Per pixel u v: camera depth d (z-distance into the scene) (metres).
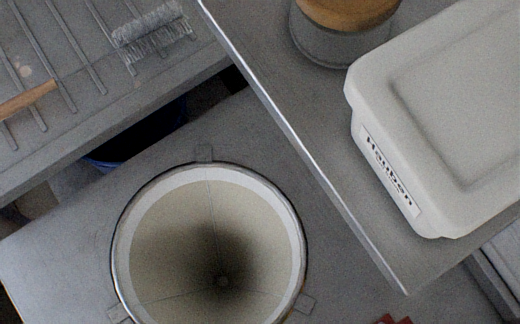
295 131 0.469
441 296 1.029
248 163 1.086
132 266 1.091
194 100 1.774
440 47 0.388
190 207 1.169
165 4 1.055
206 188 1.135
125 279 1.059
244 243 1.244
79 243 1.055
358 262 1.044
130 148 1.737
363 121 0.393
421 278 0.442
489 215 0.362
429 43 0.387
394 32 0.487
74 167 1.731
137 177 1.082
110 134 1.019
